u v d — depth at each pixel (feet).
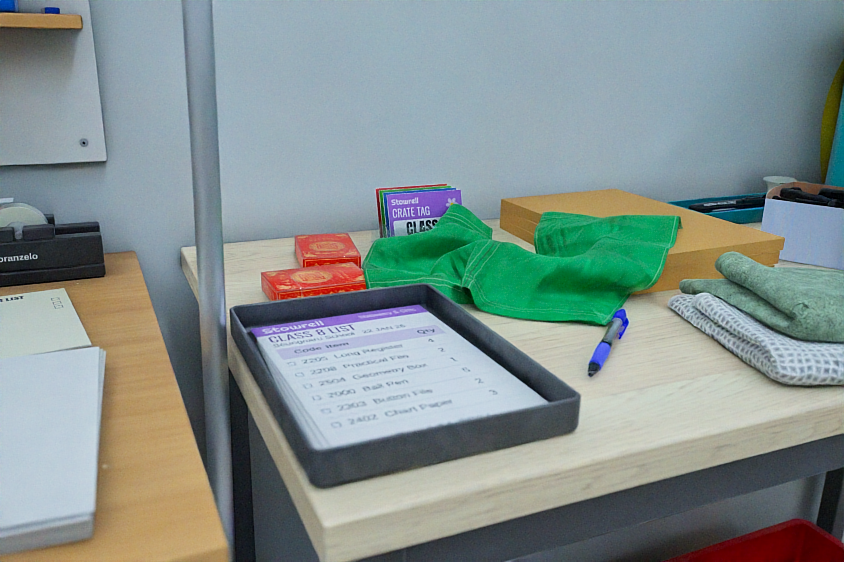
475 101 3.166
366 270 2.347
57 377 1.690
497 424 1.498
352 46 2.896
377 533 1.342
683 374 1.876
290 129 2.894
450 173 3.217
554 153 3.393
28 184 2.596
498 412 1.617
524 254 2.376
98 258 2.465
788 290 1.936
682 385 1.818
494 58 3.144
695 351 2.011
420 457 1.446
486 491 1.415
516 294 2.321
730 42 3.601
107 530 1.268
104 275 2.511
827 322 1.835
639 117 3.519
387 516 1.340
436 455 1.460
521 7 3.126
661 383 1.826
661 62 3.479
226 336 1.887
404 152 3.106
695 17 3.481
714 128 3.714
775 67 3.754
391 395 1.681
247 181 2.886
